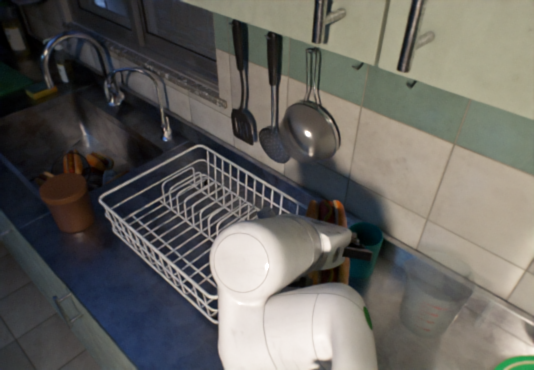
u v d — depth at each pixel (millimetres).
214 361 826
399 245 973
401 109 822
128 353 840
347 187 1035
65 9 1670
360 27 424
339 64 872
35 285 1989
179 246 1023
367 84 849
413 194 903
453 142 780
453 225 870
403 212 947
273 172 1181
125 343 856
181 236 1079
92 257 1028
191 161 1321
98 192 1211
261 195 1085
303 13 464
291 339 355
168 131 1381
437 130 791
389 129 864
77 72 1800
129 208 1159
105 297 940
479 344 850
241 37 940
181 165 1305
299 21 473
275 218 444
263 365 367
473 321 889
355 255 550
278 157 1065
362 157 952
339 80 892
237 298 383
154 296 941
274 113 995
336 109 937
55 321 1843
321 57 896
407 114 818
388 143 883
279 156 1059
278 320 365
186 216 1084
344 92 898
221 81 1178
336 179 1047
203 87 1270
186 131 1394
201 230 1057
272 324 366
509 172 734
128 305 924
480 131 734
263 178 1216
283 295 388
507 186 748
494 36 344
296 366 359
